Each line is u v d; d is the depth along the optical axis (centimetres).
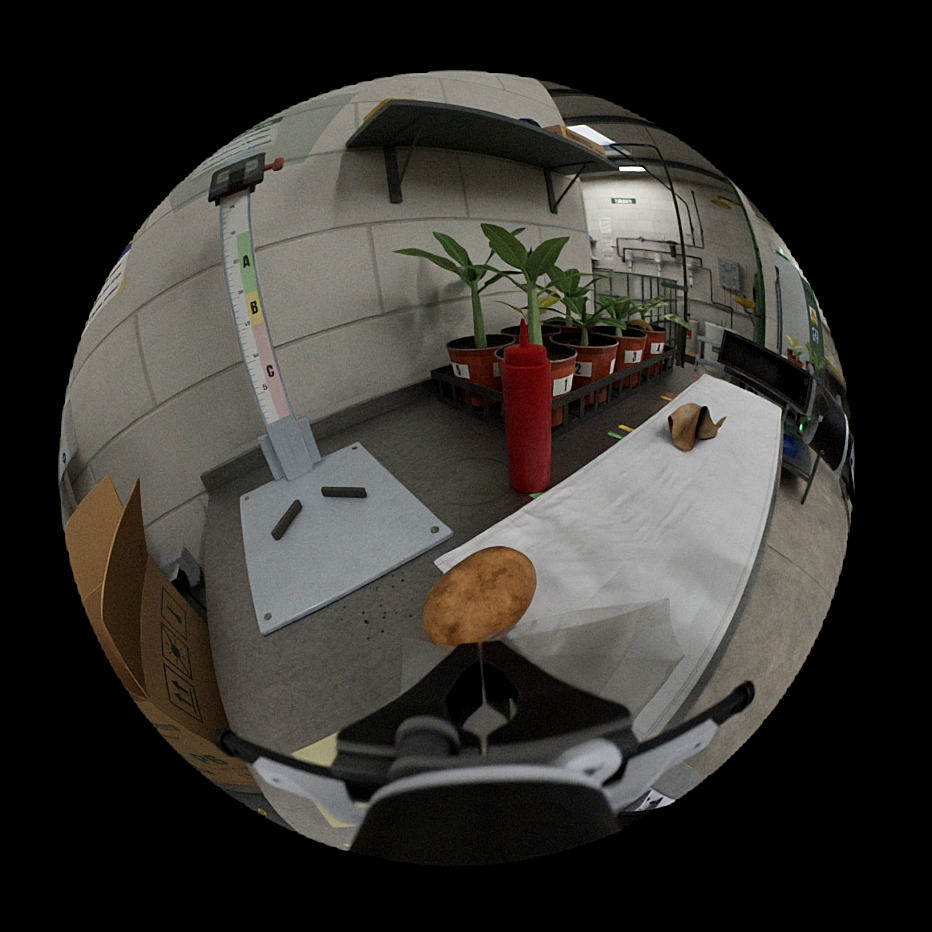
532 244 75.1
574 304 58.8
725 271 251.0
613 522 34.3
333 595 29.8
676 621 22.3
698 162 108.9
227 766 22.8
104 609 11.4
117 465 37.1
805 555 86.7
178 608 38.1
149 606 28.3
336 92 19.9
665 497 35.9
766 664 57.8
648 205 294.8
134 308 28.8
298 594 30.0
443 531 36.1
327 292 53.8
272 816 21.0
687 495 35.4
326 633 26.8
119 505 30.4
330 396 63.6
